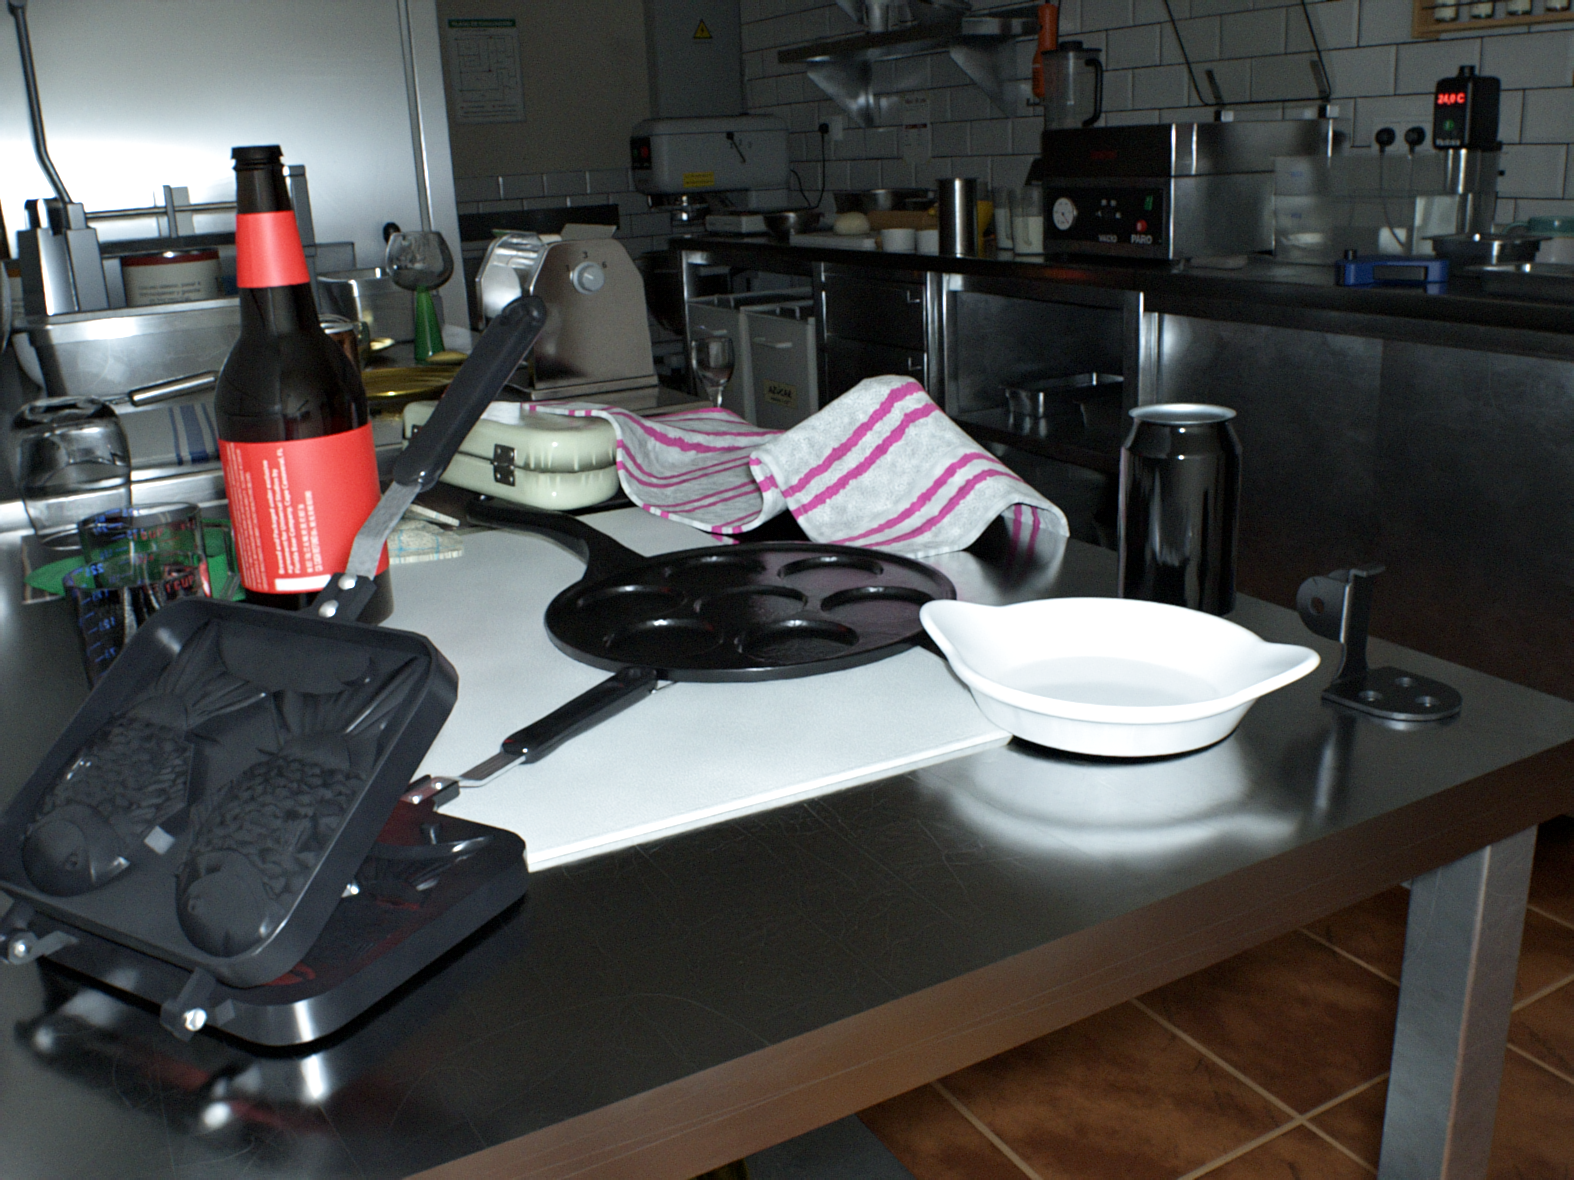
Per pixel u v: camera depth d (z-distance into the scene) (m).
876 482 0.997
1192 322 2.589
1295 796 0.575
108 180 2.374
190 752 0.492
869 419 1.000
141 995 0.464
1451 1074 0.677
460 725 0.682
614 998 0.459
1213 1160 1.613
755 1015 0.446
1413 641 2.253
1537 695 0.662
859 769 0.613
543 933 0.500
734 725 0.667
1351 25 2.932
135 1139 0.398
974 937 0.485
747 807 0.590
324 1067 0.428
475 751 0.651
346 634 0.505
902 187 4.538
